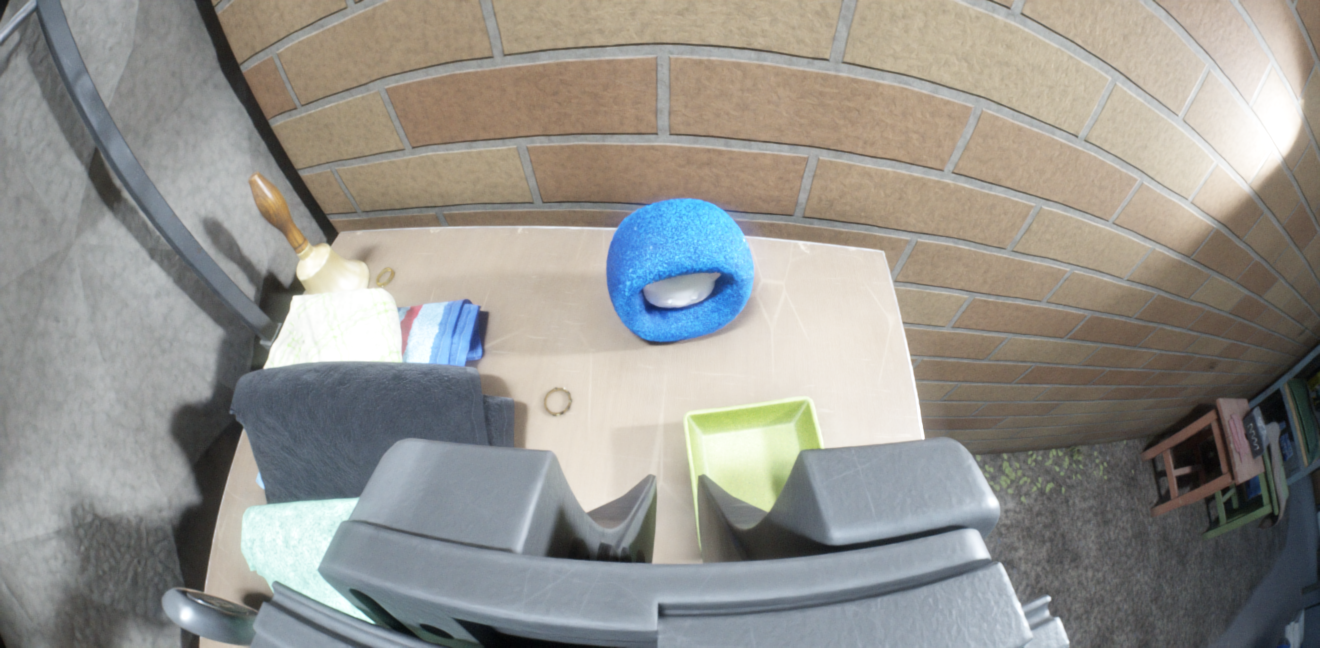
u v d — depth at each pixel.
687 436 0.252
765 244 0.366
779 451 0.261
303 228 0.397
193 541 0.201
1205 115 0.148
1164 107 0.173
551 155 0.347
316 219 0.424
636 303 0.262
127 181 0.107
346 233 0.390
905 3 0.205
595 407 0.284
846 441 0.269
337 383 0.199
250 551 0.141
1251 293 0.275
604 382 0.294
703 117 0.308
